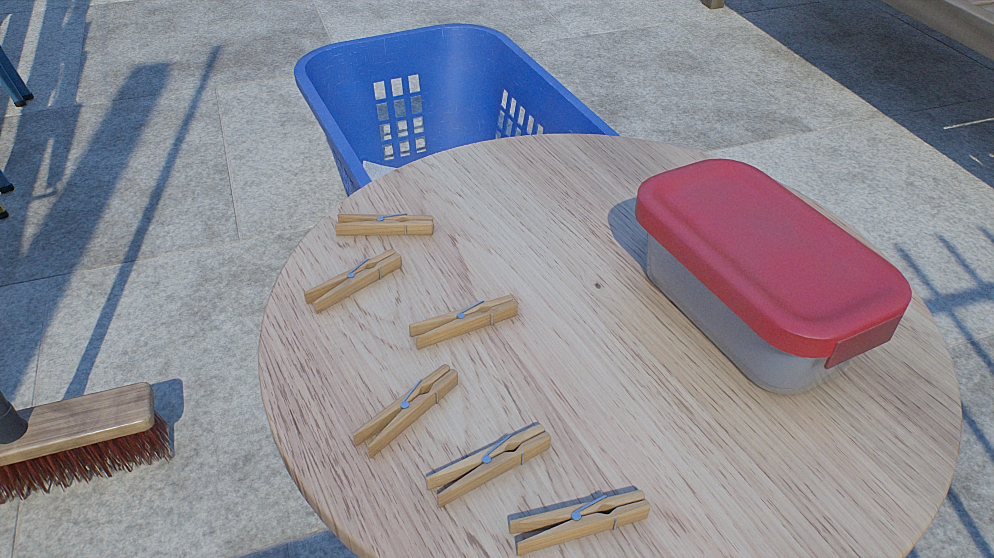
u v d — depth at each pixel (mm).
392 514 395
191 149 1584
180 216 1410
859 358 482
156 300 1239
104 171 1518
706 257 449
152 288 1261
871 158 1591
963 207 1463
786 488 410
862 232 1399
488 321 497
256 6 2154
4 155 1558
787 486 410
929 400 457
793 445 431
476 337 492
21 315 1209
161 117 1681
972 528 947
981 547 928
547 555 379
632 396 456
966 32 1436
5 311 1215
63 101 1729
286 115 1695
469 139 1513
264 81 1814
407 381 463
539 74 1273
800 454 426
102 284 1267
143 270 1294
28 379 1110
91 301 1235
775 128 1679
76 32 2008
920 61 1941
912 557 917
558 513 385
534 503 401
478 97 1464
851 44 2013
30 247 1337
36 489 965
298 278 533
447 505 399
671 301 520
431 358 477
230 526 937
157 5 2150
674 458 423
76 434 922
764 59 1938
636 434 435
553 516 384
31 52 1916
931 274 1313
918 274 1312
